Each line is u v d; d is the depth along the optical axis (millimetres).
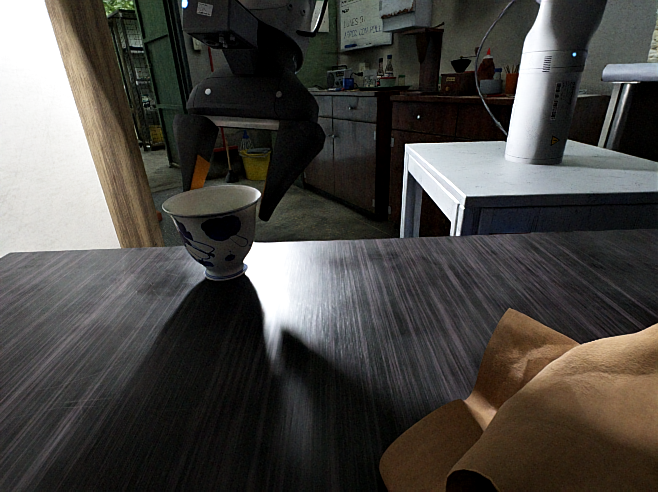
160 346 231
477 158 640
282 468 155
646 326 232
